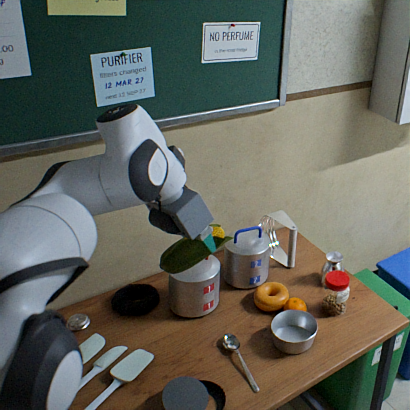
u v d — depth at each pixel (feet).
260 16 4.800
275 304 4.919
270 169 5.683
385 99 6.153
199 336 4.591
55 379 1.860
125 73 4.160
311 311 5.061
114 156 2.937
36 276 1.997
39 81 3.770
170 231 3.488
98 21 3.882
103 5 3.860
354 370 6.529
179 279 4.568
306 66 5.468
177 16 4.273
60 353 1.899
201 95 4.703
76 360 1.971
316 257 5.779
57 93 3.882
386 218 7.577
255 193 5.670
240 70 4.879
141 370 4.136
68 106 3.970
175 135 4.741
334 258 5.431
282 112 5.488
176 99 4.552
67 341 1.954
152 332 4.549
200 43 4.502
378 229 7.547
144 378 4.149
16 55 3.608
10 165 3.904
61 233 2.156
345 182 6.633
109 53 4.018
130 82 4.215
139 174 2.922
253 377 4.315
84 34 3.852
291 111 5.567
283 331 4.777
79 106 4.025
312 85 5.626
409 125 7.085
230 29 4.637
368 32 5.887
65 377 1.896
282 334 4.744
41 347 1.866
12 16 3.505
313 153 6.038
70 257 2.151
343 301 4.999
